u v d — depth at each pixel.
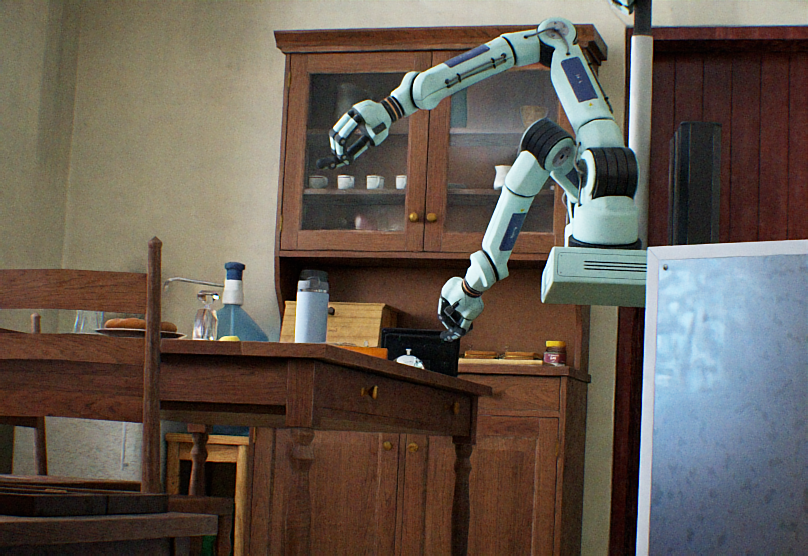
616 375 5.826
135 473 5.658
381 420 3.769
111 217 6.356
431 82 4.062
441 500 5.493
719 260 2.421
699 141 4.050
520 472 5.437
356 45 5.876
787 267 2.354
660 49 6.010
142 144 6.356
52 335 3.018
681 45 5.946
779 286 2.358
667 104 6.021
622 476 5.760
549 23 4.133
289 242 5.875
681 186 4.056
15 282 3.038
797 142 5.887
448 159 5.768
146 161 6.343
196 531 2.402
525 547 5.409
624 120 5.901
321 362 3.340
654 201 5.996
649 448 2.458
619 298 4.198
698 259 2.442
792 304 2.343
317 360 3.317
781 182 5.887
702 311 2.429
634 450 5.882
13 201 6.007
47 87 6.233
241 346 3.315
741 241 5.901
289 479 5.633
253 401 3.344
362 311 5.797
